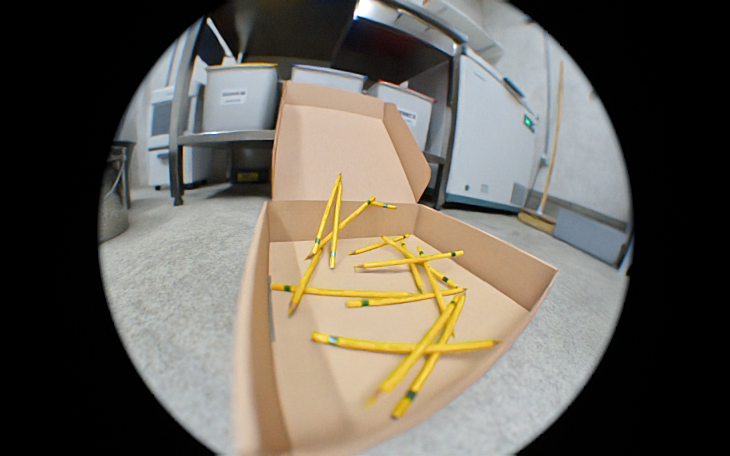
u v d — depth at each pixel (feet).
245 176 2.865
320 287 0.701
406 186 1.366
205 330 0.377
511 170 2.989
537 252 1.433
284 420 0.228
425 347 0.395
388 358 0.435
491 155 2.648
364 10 1.185
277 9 1.205
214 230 1.013
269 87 1.561
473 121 2.289
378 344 0.435
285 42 2.050
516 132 2.709
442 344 0.421
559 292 0.745
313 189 1.041
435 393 0.327
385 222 1.270
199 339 0.340
